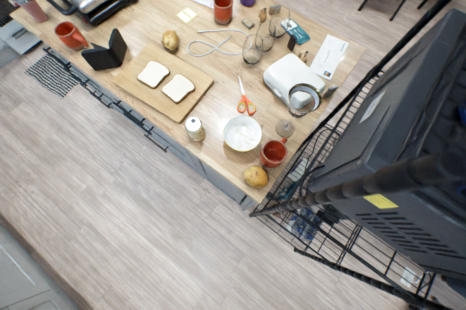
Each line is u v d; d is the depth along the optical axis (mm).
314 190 592
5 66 2022
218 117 839
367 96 679
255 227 1567
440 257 444
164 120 834
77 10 908
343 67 918
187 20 999
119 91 876
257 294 1431
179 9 1025
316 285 1449
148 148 1762
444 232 367
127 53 939
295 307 1408
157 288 1440
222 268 1480
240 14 1015
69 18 1004
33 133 1802
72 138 1788
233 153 791
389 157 365
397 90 457
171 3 1037
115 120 1843
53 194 1639
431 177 177
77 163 1719
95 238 1539
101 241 1533
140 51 943
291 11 1023
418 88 410
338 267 914
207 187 1660
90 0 897
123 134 1801
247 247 1523
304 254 1311
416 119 245
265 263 1491
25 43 1980
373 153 367
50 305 1211
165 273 1469
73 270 1473
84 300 1417
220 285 1447
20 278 1227
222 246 1525
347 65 922
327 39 965
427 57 434
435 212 340
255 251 1515
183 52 941
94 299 1419
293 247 1524
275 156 781
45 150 1753
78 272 1469
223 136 749
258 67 917
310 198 423
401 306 1411
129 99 864
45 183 1666
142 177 1684
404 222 424
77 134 1800
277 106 856
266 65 920
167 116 825
